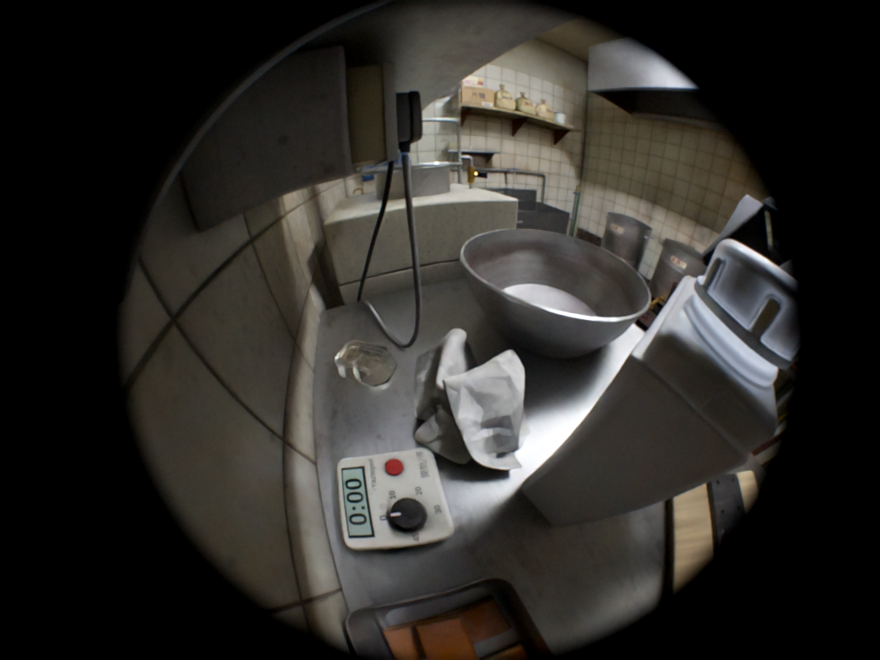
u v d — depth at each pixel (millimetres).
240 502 76
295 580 73
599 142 1586
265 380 170
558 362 327
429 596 91
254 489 95
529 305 240
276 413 172
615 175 1630
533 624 68
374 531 139
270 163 89
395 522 138
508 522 169
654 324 78
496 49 78
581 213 2280
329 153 104
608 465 83
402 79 128
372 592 108
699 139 691
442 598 108
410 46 73
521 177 1887
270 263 222
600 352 338
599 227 2114
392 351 348
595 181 1896
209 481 61
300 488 155
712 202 854
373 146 128
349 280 450
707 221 961
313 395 286
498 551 147
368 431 248
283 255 268
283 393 200
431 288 484
